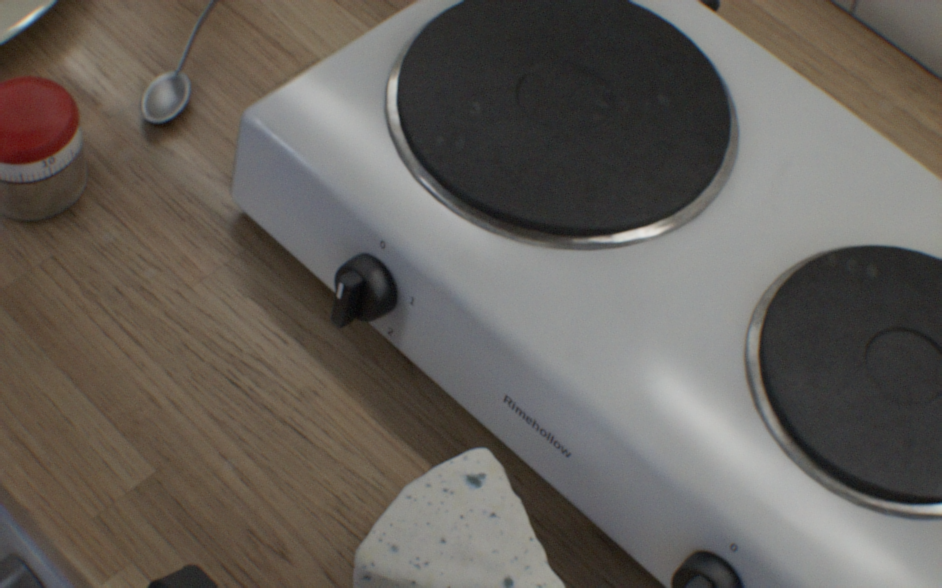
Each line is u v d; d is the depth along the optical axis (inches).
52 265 34.01
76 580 30.67
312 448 31.86
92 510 30.66
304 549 30.54
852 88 38.95
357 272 31.57
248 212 34.47
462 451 32.08
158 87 36.83
